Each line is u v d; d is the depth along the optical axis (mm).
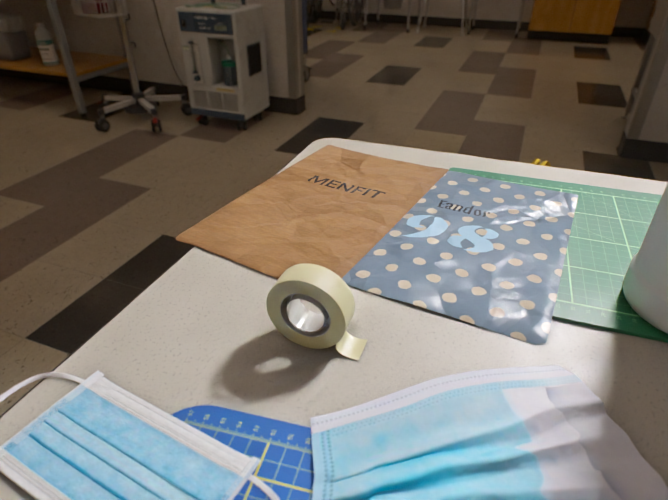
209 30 2541
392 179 535
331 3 6026
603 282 377
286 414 277
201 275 389
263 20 2843
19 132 2795
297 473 244
